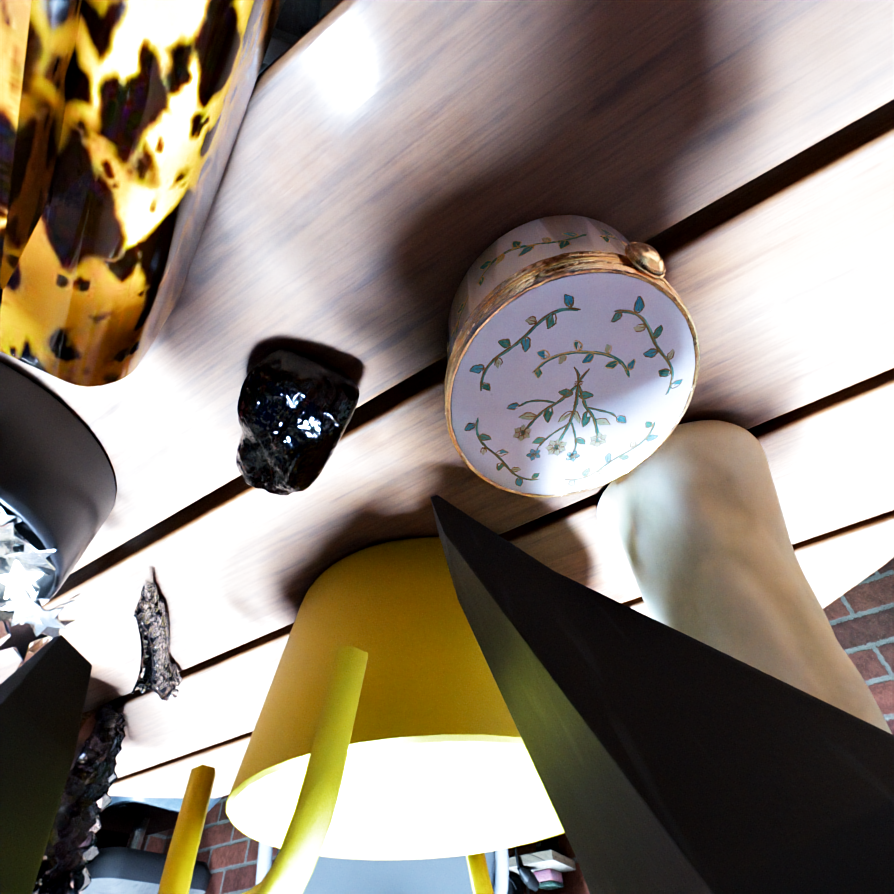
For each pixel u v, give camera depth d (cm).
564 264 9.5
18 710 7.8
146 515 17.4
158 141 6.8
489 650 8.3
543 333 10.1
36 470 13.0
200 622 22.2
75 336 8.4
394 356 13.7
